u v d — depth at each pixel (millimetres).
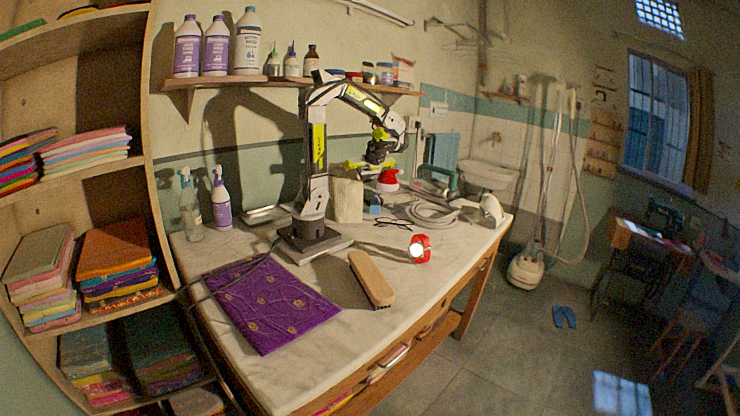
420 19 1354
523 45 1714
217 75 630
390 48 1257
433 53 1538
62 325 278
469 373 1133
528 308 1582
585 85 1438
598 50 1244
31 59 172
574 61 1441
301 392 340
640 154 2148
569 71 1503
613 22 1025
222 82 599
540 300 1648
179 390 561
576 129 1593
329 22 962
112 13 249
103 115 494
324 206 755
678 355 475
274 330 451
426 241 693
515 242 2174
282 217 929
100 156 350
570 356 1084
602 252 1570
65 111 382
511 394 951
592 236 1634
